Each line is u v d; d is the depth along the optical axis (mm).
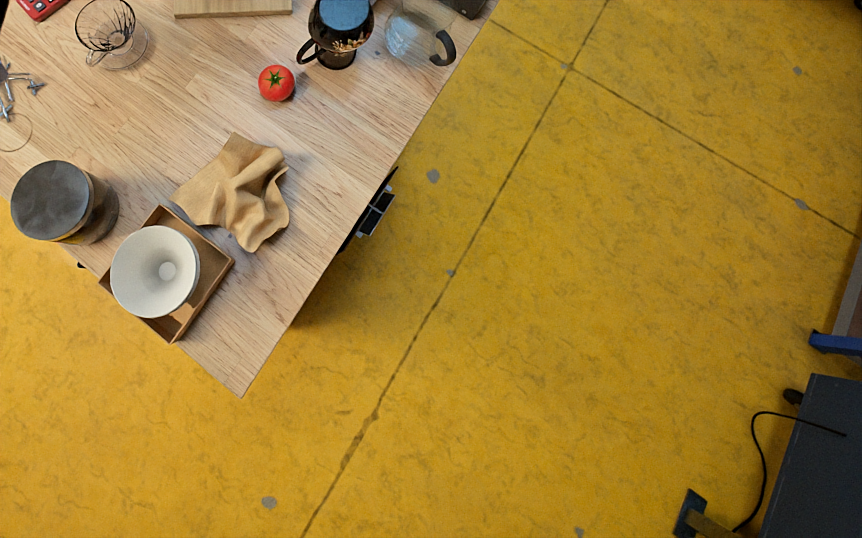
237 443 1474
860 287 1515
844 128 1783
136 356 1552
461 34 899
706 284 1613
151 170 820
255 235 757
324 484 1440
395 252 1650
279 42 895
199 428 1487
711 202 1699
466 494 1431
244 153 790
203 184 809
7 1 555
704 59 1873
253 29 904
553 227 1674
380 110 852
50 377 1533
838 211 1688
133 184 813
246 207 755
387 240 1663
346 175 816
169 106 856
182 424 1491
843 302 1534
